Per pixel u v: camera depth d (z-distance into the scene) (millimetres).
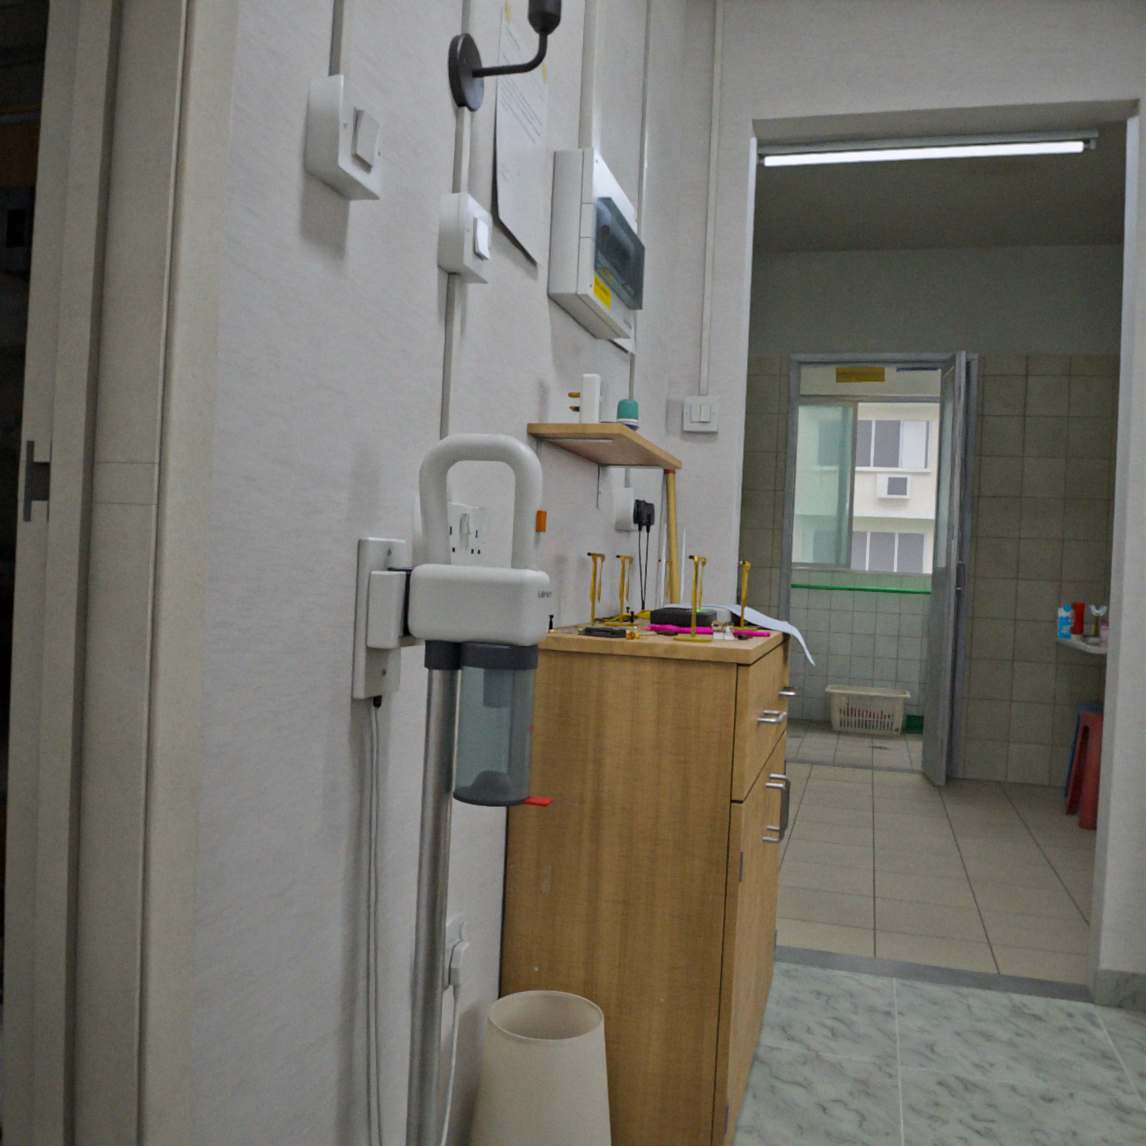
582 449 1737
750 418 5315
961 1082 1918
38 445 778
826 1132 1726
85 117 754
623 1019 1493
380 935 1154
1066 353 4892
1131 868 2289
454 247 1209
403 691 1184
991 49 2380
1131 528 2294
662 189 2410
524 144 1476
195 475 783
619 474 2134
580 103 1738
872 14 2456
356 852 1090
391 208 1095
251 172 848
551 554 1708
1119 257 4829
